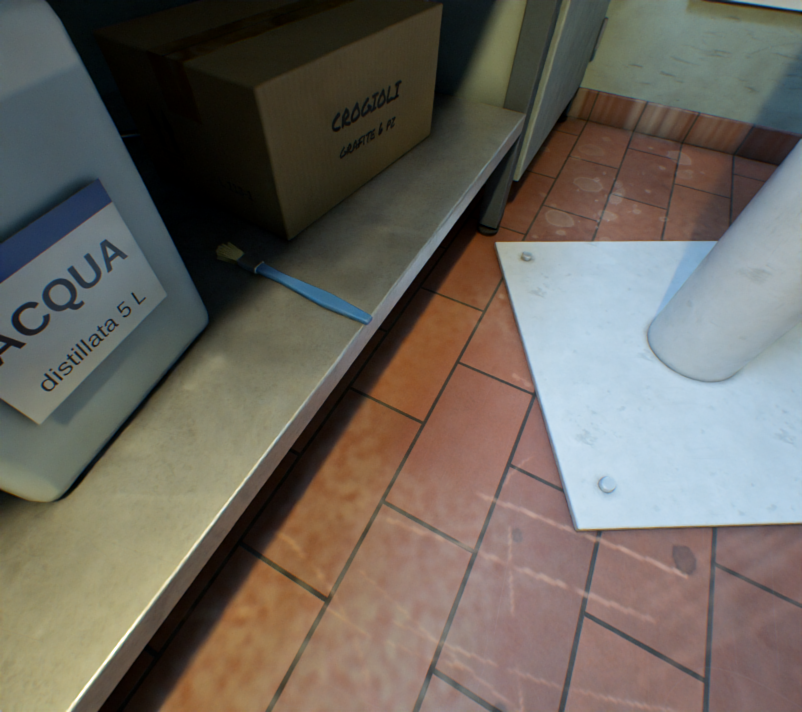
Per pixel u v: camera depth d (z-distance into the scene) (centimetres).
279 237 44.6
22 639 22.9
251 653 41.9
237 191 43.1
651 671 41.7
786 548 49.0
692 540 49.3
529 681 41.0
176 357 33.3
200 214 46.7
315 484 52.4
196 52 36.2
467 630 43.4
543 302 71.1
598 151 105.9
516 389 61.7
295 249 43.4
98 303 24.4
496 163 58.9
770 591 46.2
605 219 88.1
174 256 29.7
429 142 58.0
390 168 53.6
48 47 18.9
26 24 18.0
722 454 54.8
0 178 18.5
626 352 64.8
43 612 23.7
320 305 38.2
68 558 25.4
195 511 27.2
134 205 25.4
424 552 47.9
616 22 99.7
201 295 39.1
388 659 41.8
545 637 43.2
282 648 42.2
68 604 23.9
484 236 83.7
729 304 52.1
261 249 43.3
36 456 24.1
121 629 23.3
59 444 25.3
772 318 50.3
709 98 101.4
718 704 40.2
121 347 27.5
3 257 19.1
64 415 25.0
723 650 42.9
